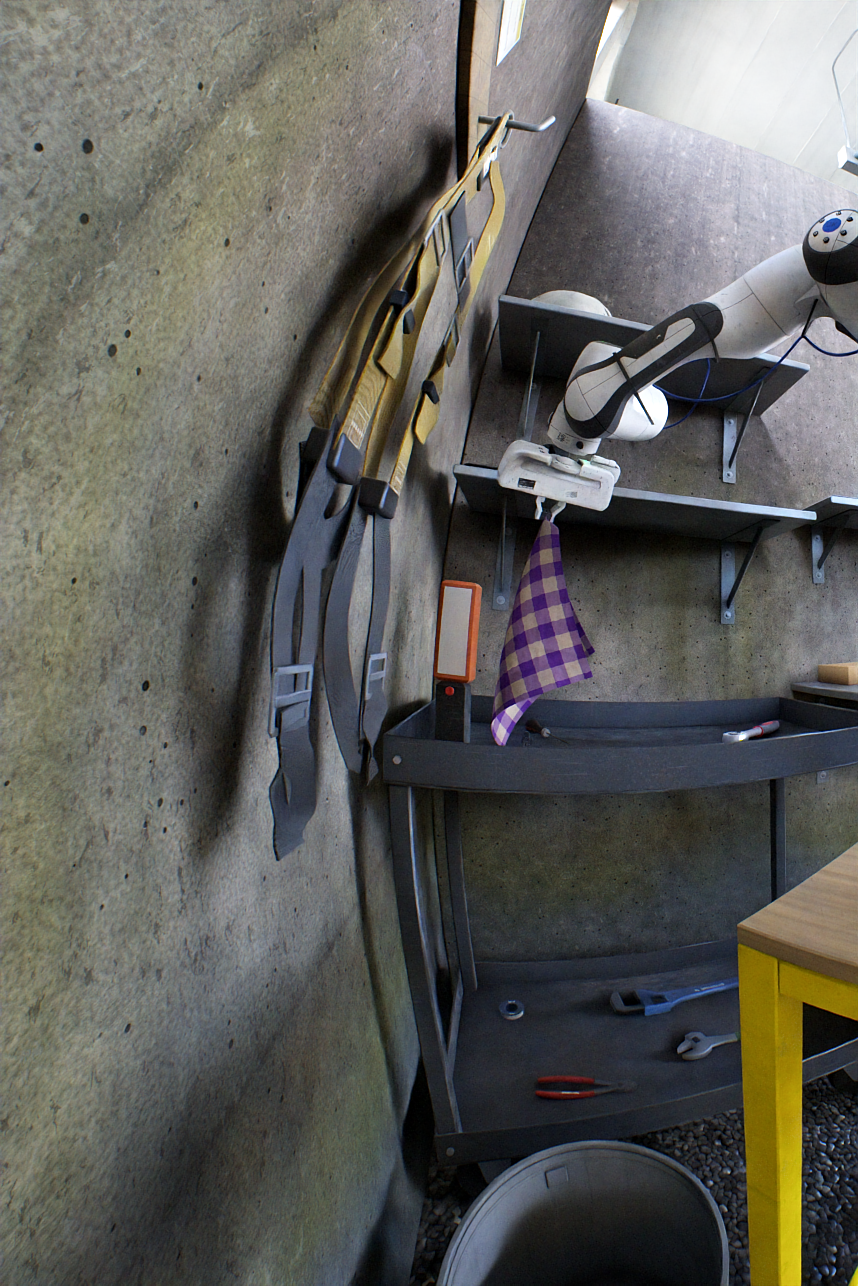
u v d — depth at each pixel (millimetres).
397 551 636
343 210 298
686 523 1143
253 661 238
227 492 213
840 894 259
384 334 315
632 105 3476
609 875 896
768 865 1065
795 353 1674
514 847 830
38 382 67
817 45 3006
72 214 66
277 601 205
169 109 92
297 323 276
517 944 729
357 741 322
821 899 253
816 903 248
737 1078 441
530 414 1189
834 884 274
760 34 2928
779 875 942
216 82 112
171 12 70
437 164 477
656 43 2948
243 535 234
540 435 1190
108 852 72
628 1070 437
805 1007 642
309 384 316
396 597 639
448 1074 268
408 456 451
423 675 812
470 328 929
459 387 939
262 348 235
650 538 1242
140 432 128
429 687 861
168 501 153
